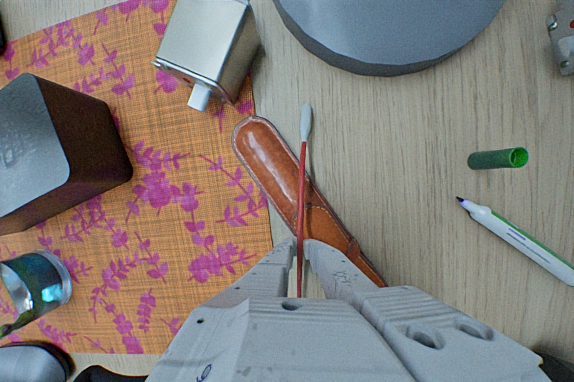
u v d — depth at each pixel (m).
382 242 0.132
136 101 0.131
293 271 0.139
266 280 0.061
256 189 0.132
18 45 0.132
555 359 0.115
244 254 0.139
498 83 0.114
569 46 0.093
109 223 0.144
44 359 0.153
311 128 0.126
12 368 0.147
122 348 0.158
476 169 0.119
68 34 0.128
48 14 0.129
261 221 0.135
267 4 0.119
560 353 0.132
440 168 0.123
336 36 0.103
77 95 0.111
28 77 0.091
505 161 0.097
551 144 0.116
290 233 0.136
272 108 0.127
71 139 0.100
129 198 0.140
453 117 0.119
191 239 0.140
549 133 0.115
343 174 0.129
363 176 0.128
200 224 0.138
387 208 0.129
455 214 0.126
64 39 0.129
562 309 0.128
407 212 0.128
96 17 0.125
